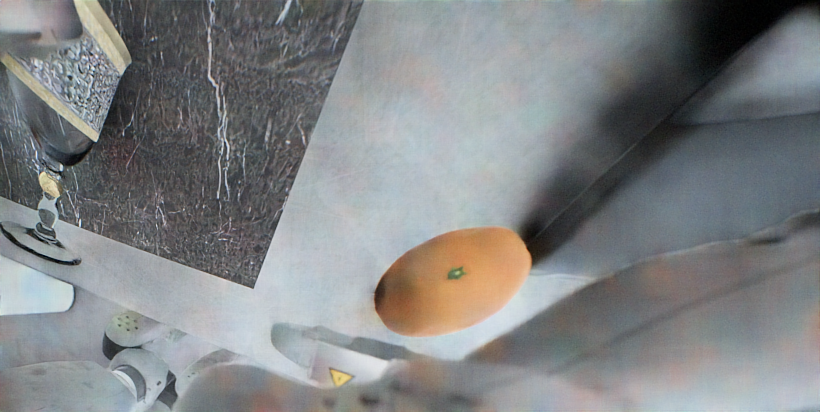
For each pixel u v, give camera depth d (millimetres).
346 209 191
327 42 169
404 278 162
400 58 162
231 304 247
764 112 123
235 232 222
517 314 181
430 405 56
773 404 60
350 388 78
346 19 165
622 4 143
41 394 299
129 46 207
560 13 147
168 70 202
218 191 216
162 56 201
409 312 164
